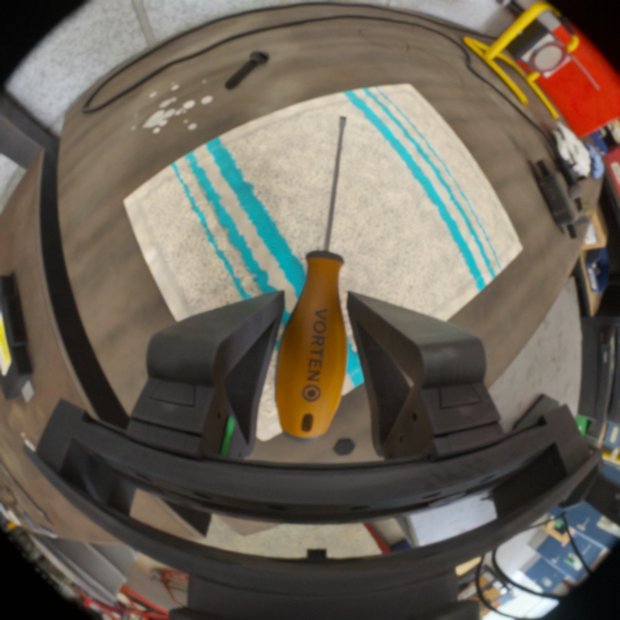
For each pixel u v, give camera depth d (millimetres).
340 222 141
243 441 71
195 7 100
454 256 151
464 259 152
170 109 131
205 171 131
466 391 51
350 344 141
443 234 150
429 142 151
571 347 284
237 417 80
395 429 65
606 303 808
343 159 142
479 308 158
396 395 85
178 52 128
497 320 161
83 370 143
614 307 706
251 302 93
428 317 75
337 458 144
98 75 114
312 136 140
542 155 184
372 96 146
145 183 130
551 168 187
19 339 103
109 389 167
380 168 145
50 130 122
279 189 137
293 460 141
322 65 147
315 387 106
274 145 137
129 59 132
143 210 126
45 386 121
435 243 149
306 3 142
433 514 242
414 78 158
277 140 137
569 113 198
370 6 158
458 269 151
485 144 166
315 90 146
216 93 136
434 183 150
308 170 139
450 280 150
